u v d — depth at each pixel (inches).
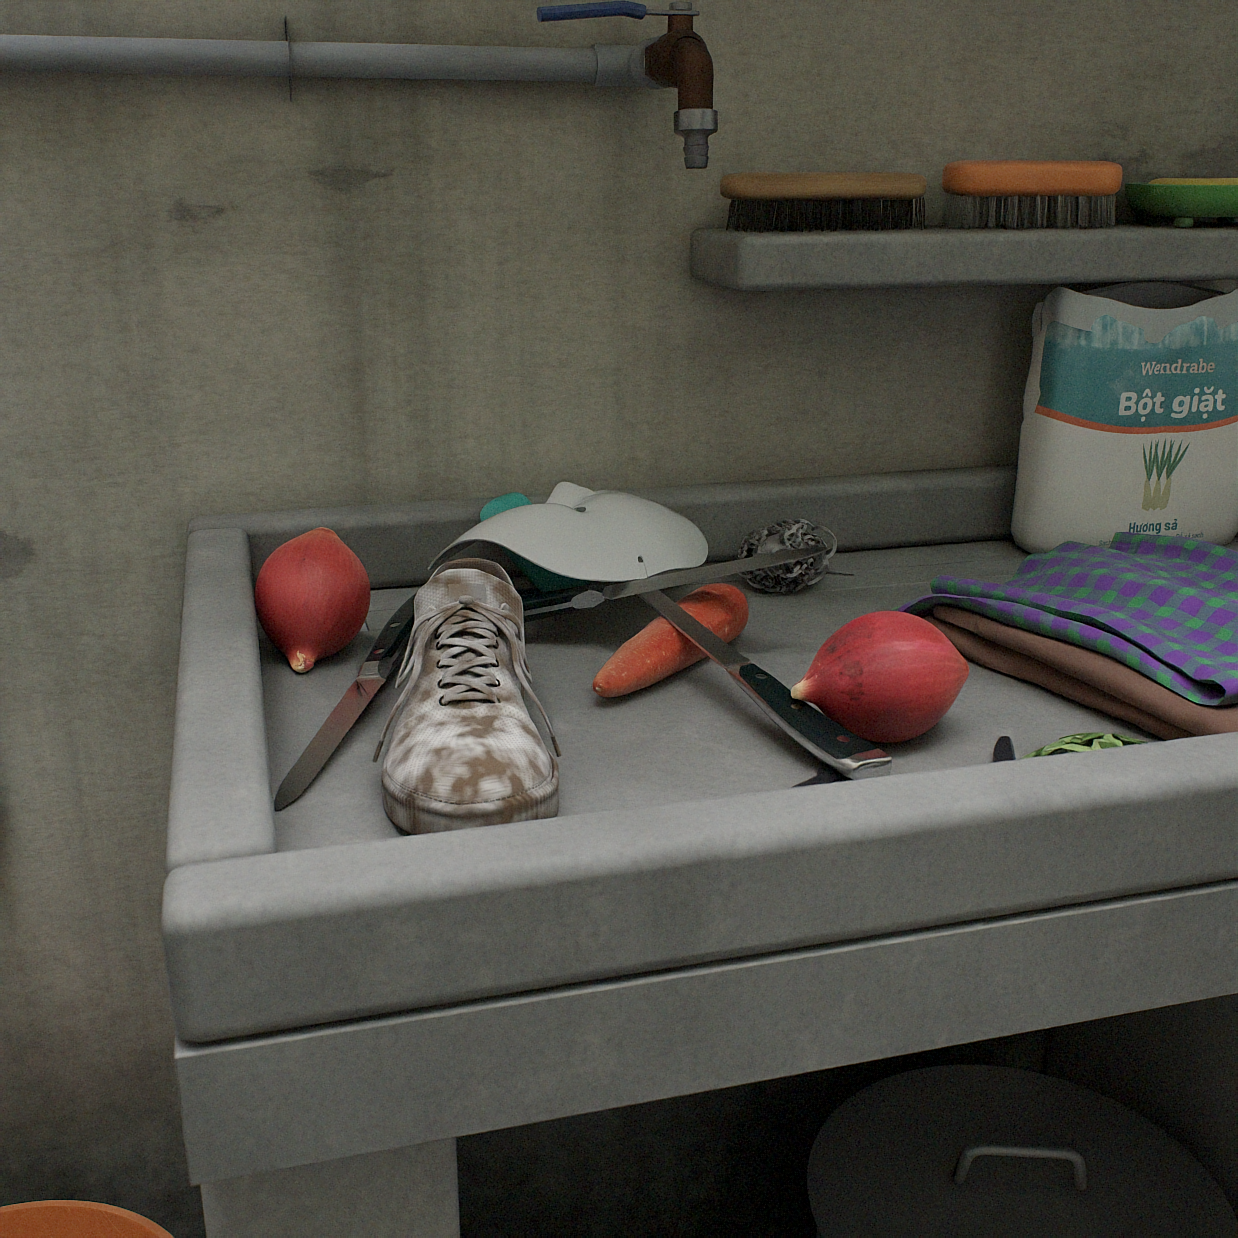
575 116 37.15
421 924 19.03
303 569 31.90
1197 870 22.72
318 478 38.41
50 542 36.99
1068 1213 39.92
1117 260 38.32
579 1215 49.55
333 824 25.08
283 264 36.33
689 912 20.20
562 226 38.01
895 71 39.17
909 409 42.76
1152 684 28.87
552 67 35.67
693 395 40.66
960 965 21.98
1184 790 22.12
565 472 40.34
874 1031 21.93
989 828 21.23
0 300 34.75
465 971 19.47
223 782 21.70
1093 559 34.56
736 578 39.58
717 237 36.85
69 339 35.48
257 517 37.27
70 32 33.27
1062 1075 52.04
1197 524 41.87
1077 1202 40.34
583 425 40.03
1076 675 30.15
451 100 36.15
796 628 35.46
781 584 37.80
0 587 37.01
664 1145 49.63
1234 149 42.94
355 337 37.44
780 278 35.79
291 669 32.53
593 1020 20.35
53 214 34.45
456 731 24.73
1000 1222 39.58
